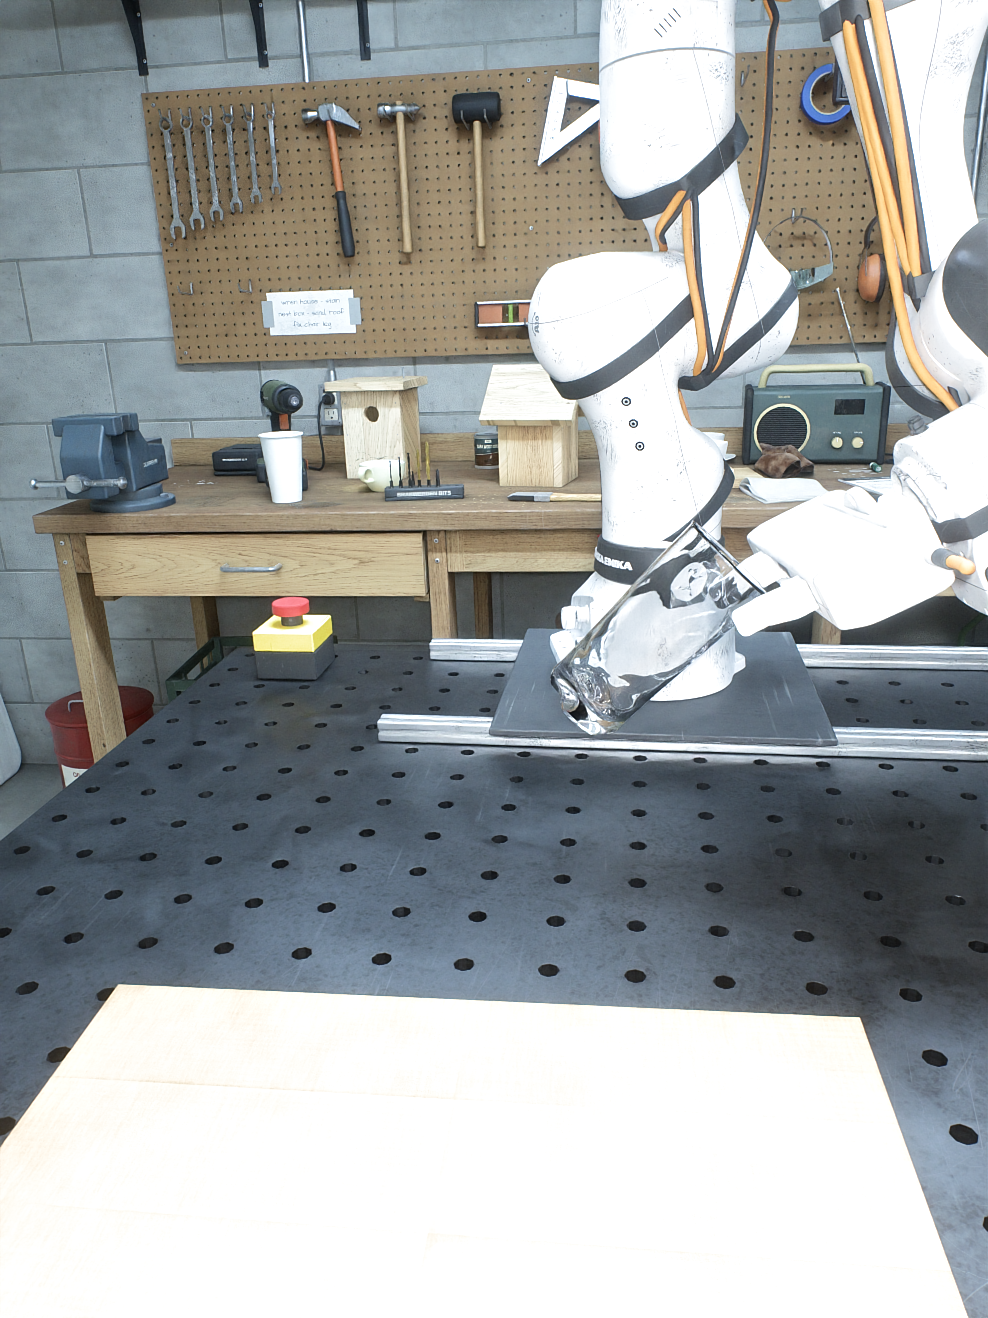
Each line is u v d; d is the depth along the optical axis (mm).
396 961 593
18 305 2532
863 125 621
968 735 829
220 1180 440
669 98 760
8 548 2765
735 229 806
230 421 2567
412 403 2295
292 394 1959
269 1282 392
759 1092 479
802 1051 504
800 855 692
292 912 646
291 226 2362
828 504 684
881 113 611
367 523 1889
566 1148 450
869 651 1035
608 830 734
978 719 906
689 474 852
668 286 796
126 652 2830
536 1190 429
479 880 675
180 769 861
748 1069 493
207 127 2279
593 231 2285
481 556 1911
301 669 1063
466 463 2462
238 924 635
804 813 749
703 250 818
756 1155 443
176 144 2332
